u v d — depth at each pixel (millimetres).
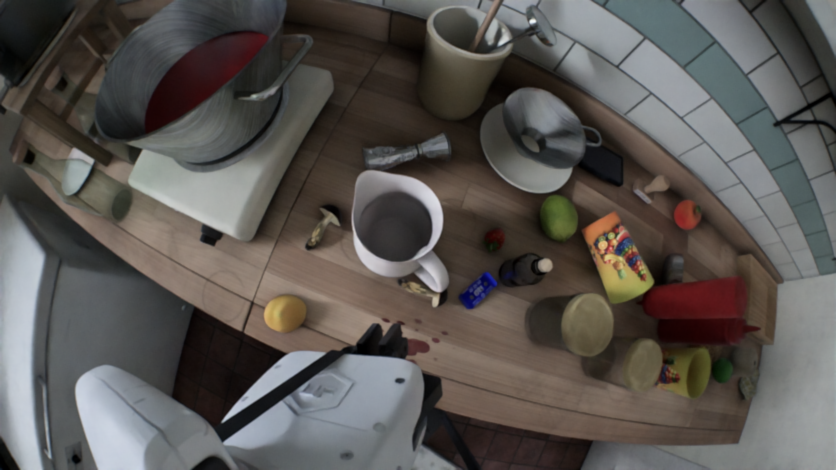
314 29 435
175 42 247
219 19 261
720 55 205
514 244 421
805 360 332
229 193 313
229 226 308
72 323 416
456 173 425
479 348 390
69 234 511
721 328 300
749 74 191
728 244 522
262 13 265
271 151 328
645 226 469
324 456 99
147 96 251
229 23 274
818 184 202
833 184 166
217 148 272
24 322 254
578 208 448
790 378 369
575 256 434
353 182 400
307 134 402
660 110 358
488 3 324
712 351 396
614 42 297
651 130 408
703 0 155
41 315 296
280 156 337
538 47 368
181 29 239
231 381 1105
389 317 380
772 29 106
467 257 407
